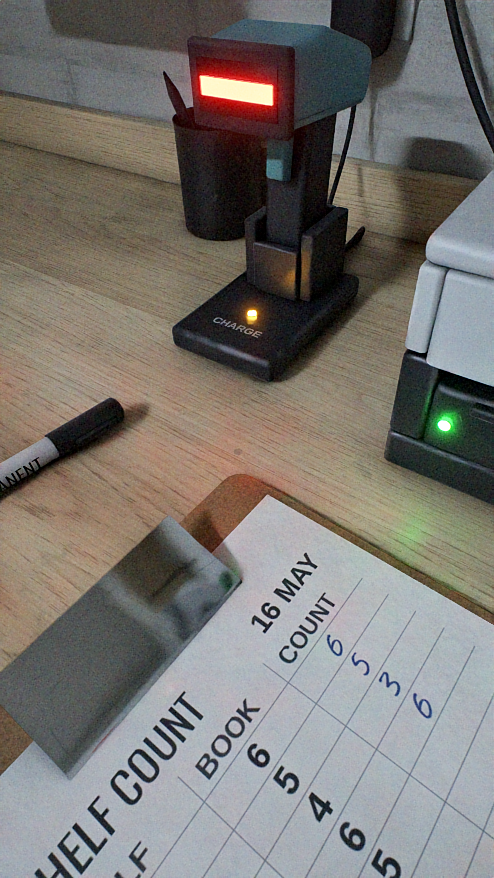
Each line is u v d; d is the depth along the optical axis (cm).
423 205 51.3
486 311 24.2
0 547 30.7
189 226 56.4
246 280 45.8
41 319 46.7
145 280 50.7
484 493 30.6
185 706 24.2
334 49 32.0
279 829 21.0
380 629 26.3
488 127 42.6
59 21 64.5
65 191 65.8
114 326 45.6
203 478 33.8
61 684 24.0
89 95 68.6
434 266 24.5
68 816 21.5
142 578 27.2
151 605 26.6
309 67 30.6
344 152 50.3
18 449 36.0
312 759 22.6
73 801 21.9
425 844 20.6
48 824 21.4
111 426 36.0
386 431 36.1
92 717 23.5
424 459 31.6
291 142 36.6
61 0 62.7
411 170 51.1
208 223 54.5
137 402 38.9
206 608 27.0
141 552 27.8
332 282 45.1
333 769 22.3
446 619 26.6
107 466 34.7
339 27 44.9
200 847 20.7
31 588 28.9
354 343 42.9
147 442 36.1
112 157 69.3
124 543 30.6
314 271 41.5
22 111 73.4
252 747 23.0
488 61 44.2
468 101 46.5
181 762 22.7
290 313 42.2
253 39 30.6
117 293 49.3
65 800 21.9
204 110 33.2
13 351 43.6
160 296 48.7
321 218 42.2
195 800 21.7
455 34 41.7
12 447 36.2
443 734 23.1
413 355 27.9
